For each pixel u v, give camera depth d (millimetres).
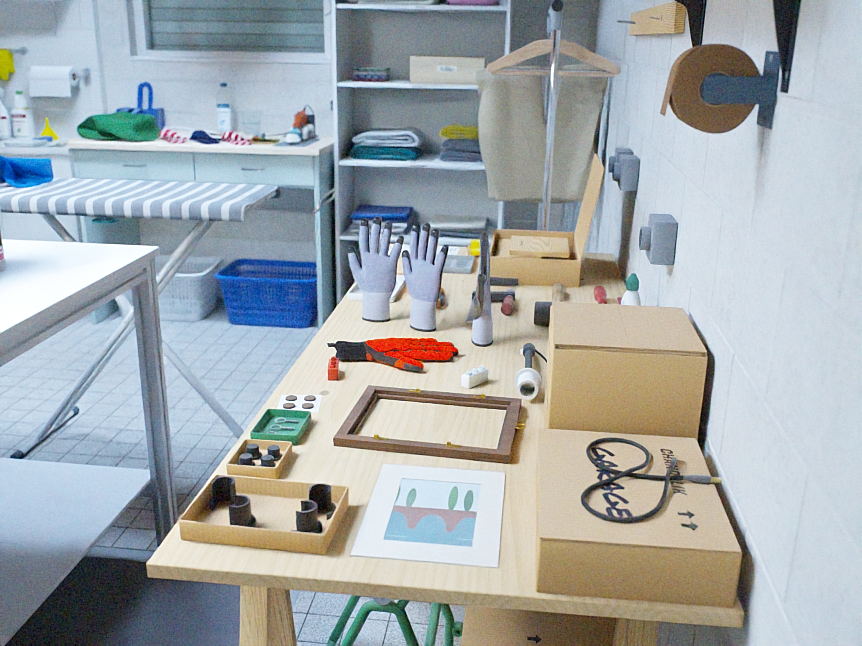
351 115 4276
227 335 4129
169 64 4368
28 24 4326
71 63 4364
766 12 1070
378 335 1918
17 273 1899
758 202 1066
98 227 4215
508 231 2650
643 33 2122
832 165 812
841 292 776
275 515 1186
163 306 4279
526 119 3240
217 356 3857
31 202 2575
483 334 1848
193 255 4681
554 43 2646
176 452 2966
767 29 1062
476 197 4385
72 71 4291
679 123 1661
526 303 2168
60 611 2134
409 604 2192
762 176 1053
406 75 4235
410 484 1280
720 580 1000
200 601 2183
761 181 1057
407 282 1960
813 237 855
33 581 1869
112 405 3331
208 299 4378
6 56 4321
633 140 2387
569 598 1025
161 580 2264
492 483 1284
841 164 789
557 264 2301
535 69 3032
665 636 1528
